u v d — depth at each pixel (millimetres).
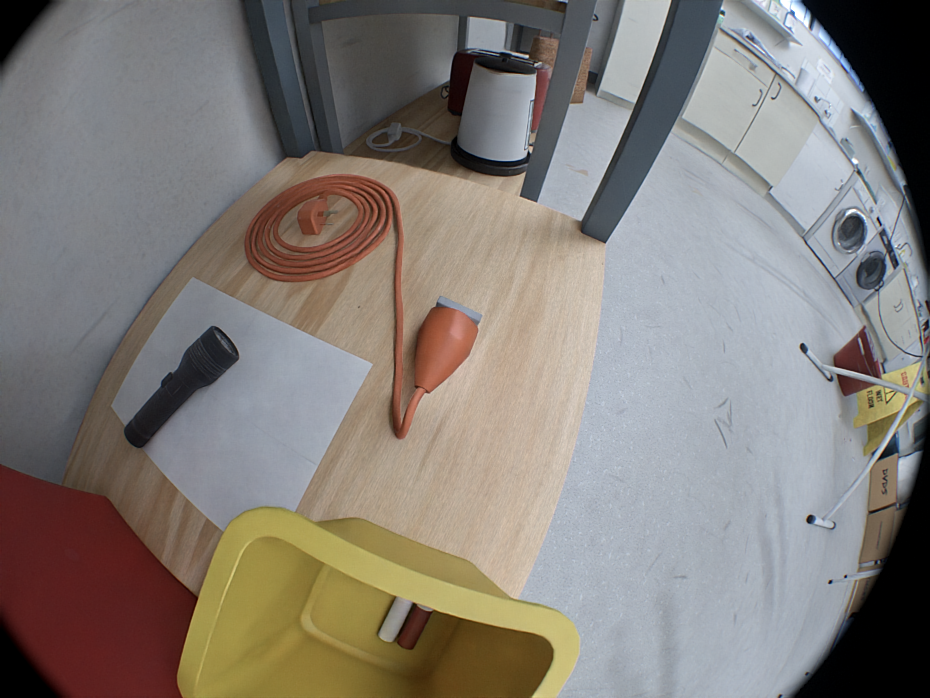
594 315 298
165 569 163
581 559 343
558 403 255
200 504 205
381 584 84
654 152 216
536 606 79
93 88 98
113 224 225
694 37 89
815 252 864
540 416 250
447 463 233
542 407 254
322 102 421
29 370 143
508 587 186
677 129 1139
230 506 208
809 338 531
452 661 131
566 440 240
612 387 467
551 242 345
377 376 266
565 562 343
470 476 228
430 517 214
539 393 260
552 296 308
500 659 94
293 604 148
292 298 303
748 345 509
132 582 113
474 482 226
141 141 207
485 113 432
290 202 372
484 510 216
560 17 188
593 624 288
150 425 212
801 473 330
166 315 295
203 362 228
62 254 165
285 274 318
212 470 220
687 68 121
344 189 383
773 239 796
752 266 659
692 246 658
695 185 865
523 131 461
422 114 680
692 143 1143
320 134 492
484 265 324
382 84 596
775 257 722
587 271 326
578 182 743
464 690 95
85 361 236
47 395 175
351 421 248
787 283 653
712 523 336
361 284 311
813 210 717
